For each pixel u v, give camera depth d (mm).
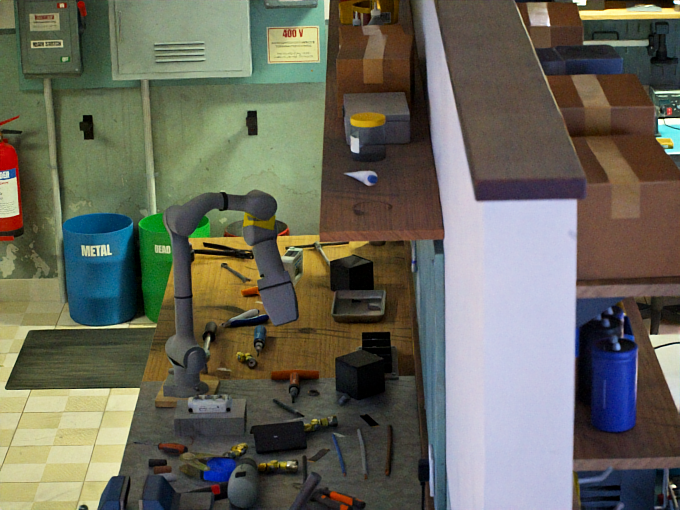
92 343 7969
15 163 8158
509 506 2711
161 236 8032
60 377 7630
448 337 3756
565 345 2636
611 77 3607
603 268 3160
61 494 6648
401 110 4411
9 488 6700
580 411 3424
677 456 3235
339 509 4416
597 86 3544
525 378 2651
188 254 4964
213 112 8217
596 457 3242
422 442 4618
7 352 7911
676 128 7808
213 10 7910
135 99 8200
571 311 2620
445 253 3808
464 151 3020
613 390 3306
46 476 6787
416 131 4507
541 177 2557
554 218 2580
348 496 4467
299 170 8294
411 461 4684
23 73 8006
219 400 4879
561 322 2625
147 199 8337
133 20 7923
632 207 3130
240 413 4866
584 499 4086
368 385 5052
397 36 4808
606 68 3706
